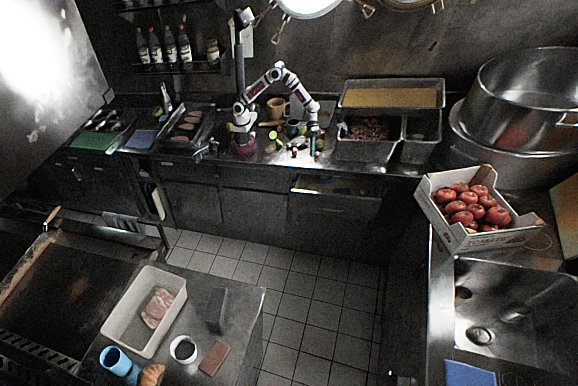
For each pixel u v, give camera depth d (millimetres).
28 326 1608
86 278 1714
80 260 1803
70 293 1677
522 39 1528
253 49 2030
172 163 2324
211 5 1923
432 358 1149
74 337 1512
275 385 2050
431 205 1454
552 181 1444
